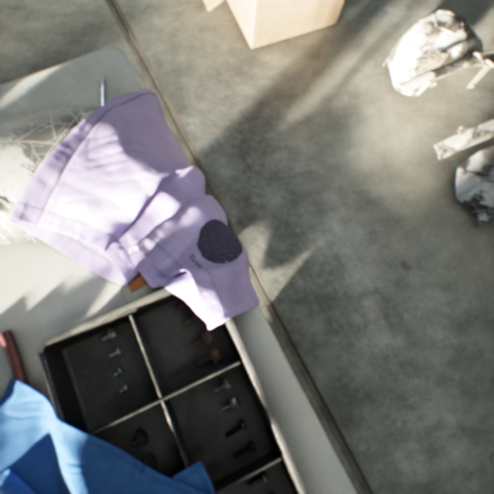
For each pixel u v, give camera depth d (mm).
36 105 506
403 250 1270
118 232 454
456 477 1088
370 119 1406
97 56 533
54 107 507
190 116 1363
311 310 1195
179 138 1334
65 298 439
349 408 1122
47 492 376
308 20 1443
